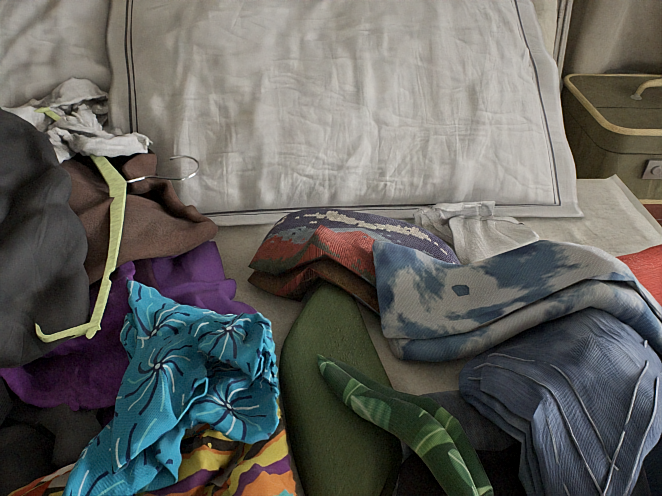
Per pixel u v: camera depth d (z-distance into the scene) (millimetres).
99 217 653
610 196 935
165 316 568
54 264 579
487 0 880
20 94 872
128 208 685
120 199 672
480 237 784
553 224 871
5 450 516
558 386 441
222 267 701
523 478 433
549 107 902
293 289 688
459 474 426
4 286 535
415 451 452
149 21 850
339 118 789
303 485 511
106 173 705
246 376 499
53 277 579
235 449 489
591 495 402
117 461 440
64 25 887
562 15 1173
